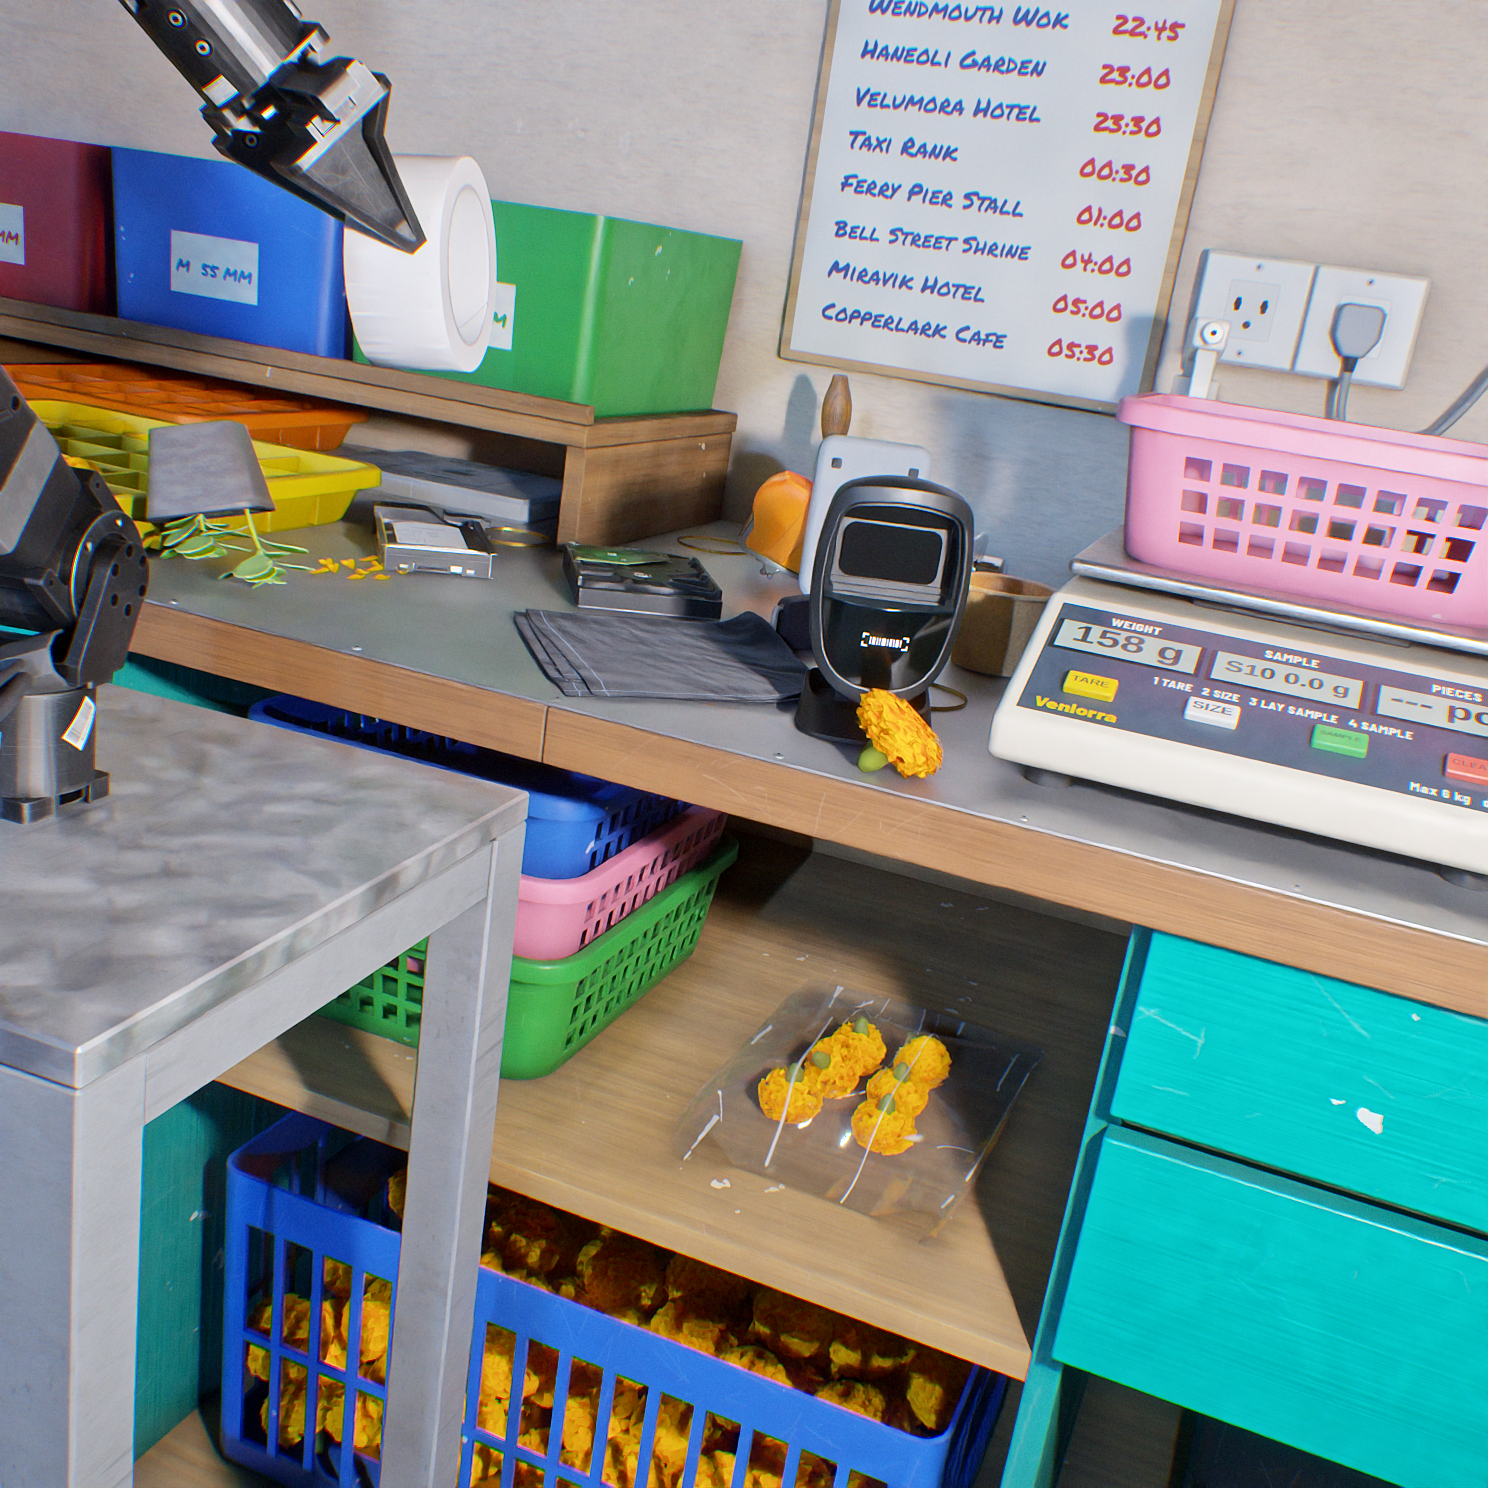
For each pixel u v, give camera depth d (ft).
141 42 5.431
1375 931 2.329
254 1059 3.409
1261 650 2.760
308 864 2.258
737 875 4.830
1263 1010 2.456
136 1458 4.022
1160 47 4.201
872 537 2.793
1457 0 3.966
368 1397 3.876
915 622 2.756
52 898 2.038
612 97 4.848
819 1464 3.840
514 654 3.065
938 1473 3.268
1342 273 4.100
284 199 4.245
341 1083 3.365
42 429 2.091
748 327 4.855
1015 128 4.385
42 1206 1.775
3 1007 1.760
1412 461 2.695
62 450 3.915
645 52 4.777
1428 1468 2.527
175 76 5.412
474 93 5.015
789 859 5.024
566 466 4.051
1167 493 2.900
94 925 1.982
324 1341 3.978
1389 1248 2.468
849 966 4.307
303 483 3.773
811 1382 4.166
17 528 2.071
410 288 2.525
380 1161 4.532
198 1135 3.934
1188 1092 2.532
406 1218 2.858
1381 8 4.032
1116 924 4.808
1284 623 2.931
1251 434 2.781
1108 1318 2.678
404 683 2.874
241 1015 1.997
